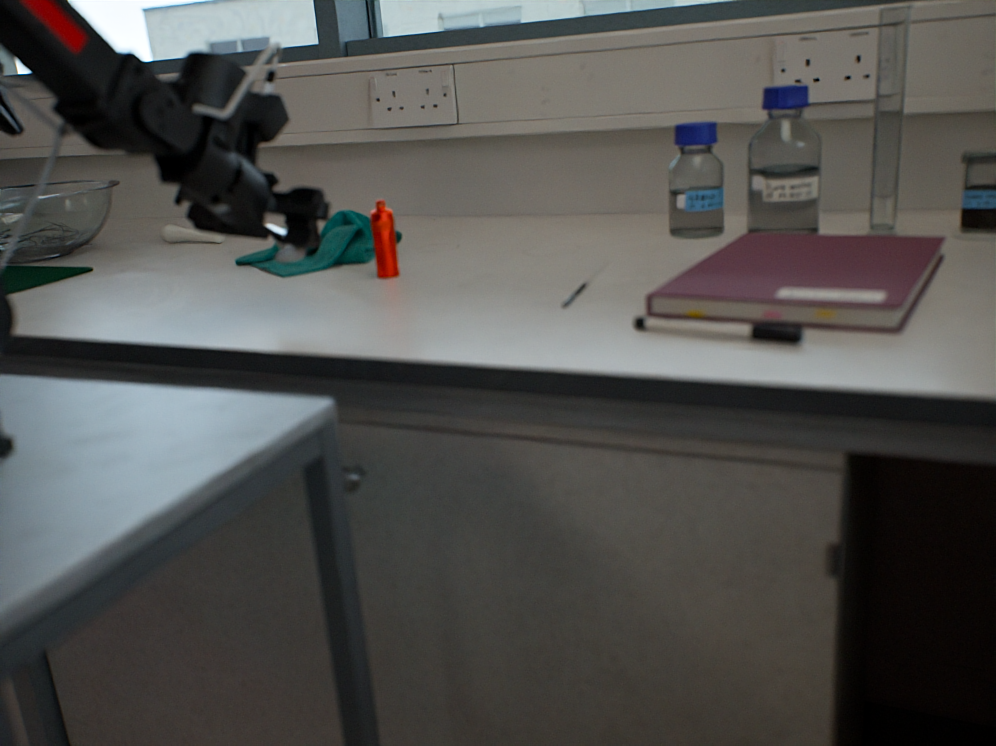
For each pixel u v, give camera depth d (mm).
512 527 855
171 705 1156
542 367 733
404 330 874
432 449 865
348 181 1629
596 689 873
